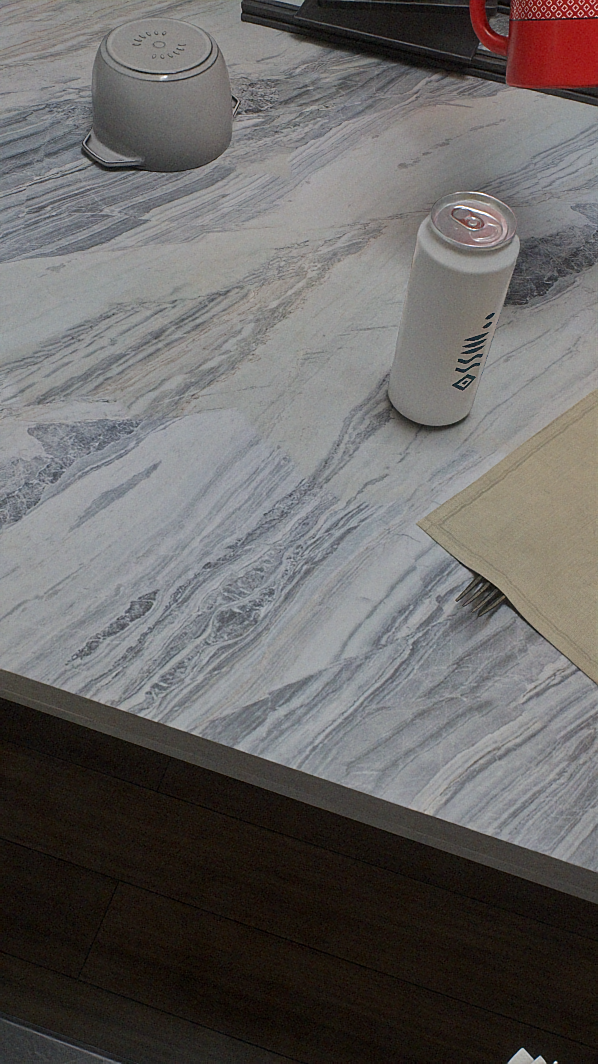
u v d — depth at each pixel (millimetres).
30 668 602
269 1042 1172
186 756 646
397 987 1216
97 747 1369
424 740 592
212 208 868
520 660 628
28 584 636
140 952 1220
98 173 886
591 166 942
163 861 1286
